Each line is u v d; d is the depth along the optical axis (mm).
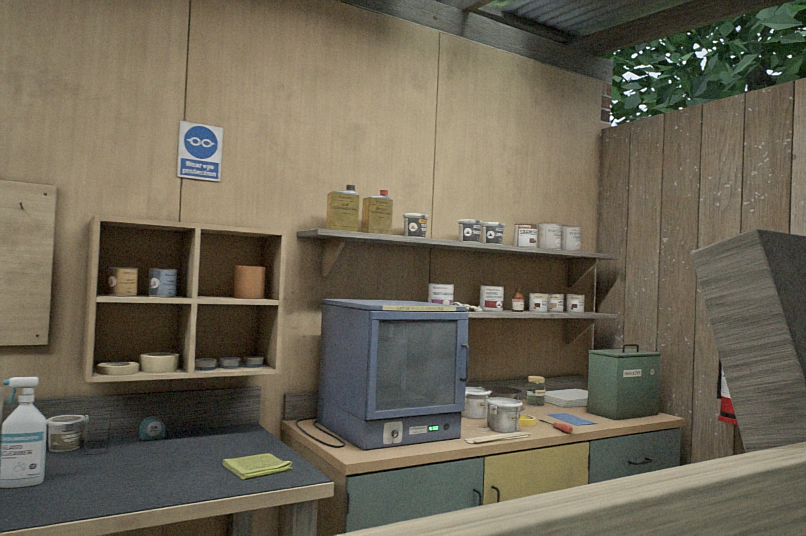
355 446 1968
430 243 2383
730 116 2593
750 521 192
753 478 200
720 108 2634
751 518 193
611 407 2546
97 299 1753
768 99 2458
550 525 152
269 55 2262
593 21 3232
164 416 2055
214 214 2159
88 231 1952
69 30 1921
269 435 2058
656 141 2908
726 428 2544
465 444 2050
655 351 2858
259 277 2053
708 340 2631
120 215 2000
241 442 1959
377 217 2342
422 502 1920
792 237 364
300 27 2326
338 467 1818
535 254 2839
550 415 2566
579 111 3127
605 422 2484
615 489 193
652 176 2918
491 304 2646
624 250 3040
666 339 2810
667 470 235
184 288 2008
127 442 1906
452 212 2707
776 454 247
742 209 2528
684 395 2718
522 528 148
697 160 2717
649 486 190
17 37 1849
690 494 182
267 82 2259
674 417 2644
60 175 1910
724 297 360
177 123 2092
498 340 2851
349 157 2438
